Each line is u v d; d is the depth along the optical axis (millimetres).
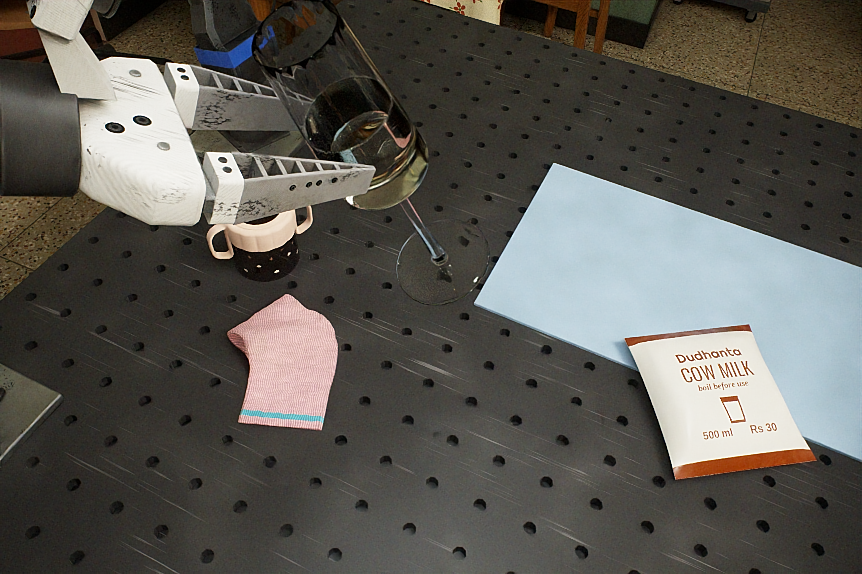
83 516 629
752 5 2833
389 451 687
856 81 2671
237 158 335
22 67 291
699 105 1099
